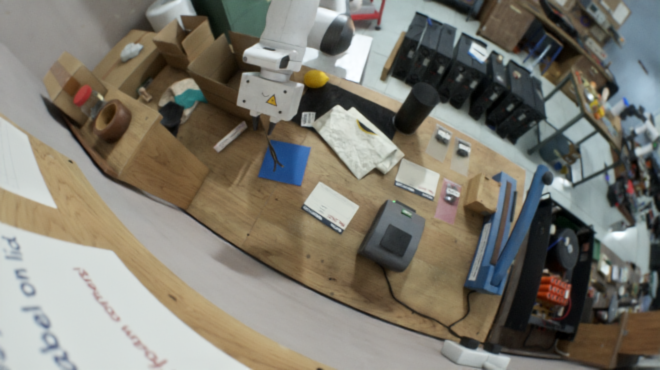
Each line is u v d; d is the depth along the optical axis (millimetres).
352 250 701
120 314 90
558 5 1586
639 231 1295
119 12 893
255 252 696
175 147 579
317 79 867
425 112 699
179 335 115
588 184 1654
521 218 531
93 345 52
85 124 472
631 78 1239
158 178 556
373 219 737
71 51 716
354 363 230
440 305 624
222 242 667
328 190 770
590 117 1002
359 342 329
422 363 299
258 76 400
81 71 389
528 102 1435
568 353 427
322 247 705
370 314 677
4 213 50
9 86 170
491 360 321
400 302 630
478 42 1684
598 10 988
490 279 537
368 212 746
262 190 772
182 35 971
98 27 813
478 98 1764
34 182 108
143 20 1102
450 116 1916
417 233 603
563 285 571
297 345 225
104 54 959
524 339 583
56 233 97
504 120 1735
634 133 804
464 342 379
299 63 394
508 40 2199
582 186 1647
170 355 89
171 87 880
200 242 486
